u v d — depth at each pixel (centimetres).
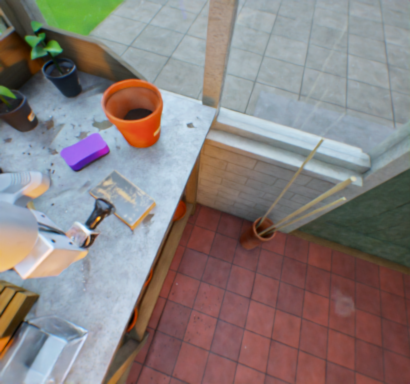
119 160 52.5
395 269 133.6
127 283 40.6
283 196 100.0
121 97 50.4
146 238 44.5
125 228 45.2
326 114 191.4
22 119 50.9
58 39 57.7
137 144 52.6
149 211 46.8
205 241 133.6
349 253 136.1
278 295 122.6
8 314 34.4
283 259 131.9
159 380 102.5
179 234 113.0
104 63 59.7
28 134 54.0
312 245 137.1
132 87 50.3
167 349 108.0
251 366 107.2
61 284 39.7
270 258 131.6
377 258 135.9
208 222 139.2
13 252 21.7
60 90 58.2
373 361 111.6
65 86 56.7
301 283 126.4
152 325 112.1
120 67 59.1
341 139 179.3
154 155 53.8
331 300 123.3
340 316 120.0
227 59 57.7
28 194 24.5
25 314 36.8
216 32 49.5
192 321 114.1
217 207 139.7
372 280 129.9
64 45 58.8
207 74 59.8
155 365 104.9
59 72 57.0
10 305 34.9
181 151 54.9
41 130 54.8
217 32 49.5
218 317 115.8
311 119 187.4
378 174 68.5
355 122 189.4
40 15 67.6
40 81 62.5
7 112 49.7
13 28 55.2
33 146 52.6
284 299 121.9
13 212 22.0
